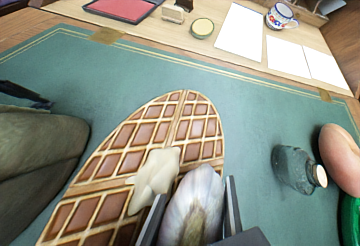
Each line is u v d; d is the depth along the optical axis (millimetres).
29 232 104
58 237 101
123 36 238
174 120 179
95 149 143
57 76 170
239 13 427
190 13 346
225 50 301
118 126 152
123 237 112
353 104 346
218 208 95
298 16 533
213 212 92
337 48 473
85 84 175
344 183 178
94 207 116
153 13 300
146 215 124
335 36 500
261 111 240
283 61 354
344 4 513
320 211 178
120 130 152
